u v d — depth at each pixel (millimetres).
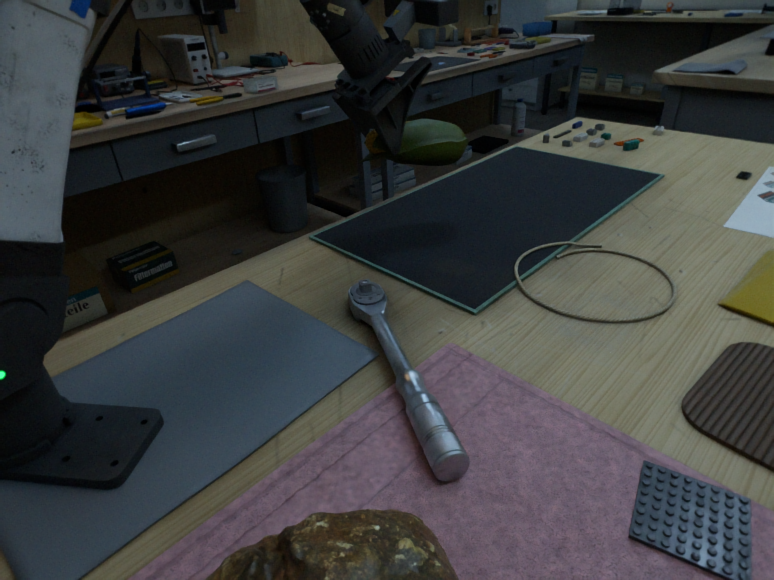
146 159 1479
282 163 2608
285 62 2167
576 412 400
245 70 2009
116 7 505
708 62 1511
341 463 369
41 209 343
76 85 344
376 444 383
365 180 2159
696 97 1422
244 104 1603
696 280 561
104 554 319
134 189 2123
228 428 404
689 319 501
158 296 1889
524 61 2704
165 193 2223
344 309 546
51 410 382
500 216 723
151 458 382
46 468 366
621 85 4460
